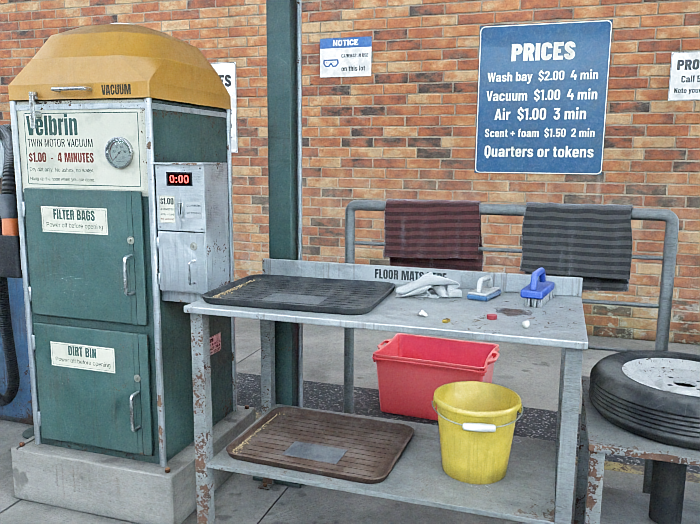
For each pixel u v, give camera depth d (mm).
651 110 4182
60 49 2052
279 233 2329
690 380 1804
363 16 4660
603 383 1750
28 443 2314
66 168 2099
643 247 4320
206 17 5036
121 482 2150
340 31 4728
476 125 4530
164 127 2058
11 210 2232
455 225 2404
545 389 3459
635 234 4323
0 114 5788
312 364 3841
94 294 2121
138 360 2107
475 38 4447
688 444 1577
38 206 2137
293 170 2301
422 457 1983
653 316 4366
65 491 2232
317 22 4771
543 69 4341
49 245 2148
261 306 1824
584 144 4333
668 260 2205
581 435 2113
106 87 1993
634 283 4371
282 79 2237
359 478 1813
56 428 2259
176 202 1992
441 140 4623
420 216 2440
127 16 5247
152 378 2120
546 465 1938
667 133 4173
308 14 4783
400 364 3036
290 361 2394
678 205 4217
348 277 2246
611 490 2115
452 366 2933
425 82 4596
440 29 4510
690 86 4090
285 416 2273
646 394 1632
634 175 4270
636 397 1644
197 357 1889
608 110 4259
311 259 5073
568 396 1576
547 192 4455
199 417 1918
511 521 2193
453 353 3320
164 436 2139
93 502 2200
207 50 5076
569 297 2009
